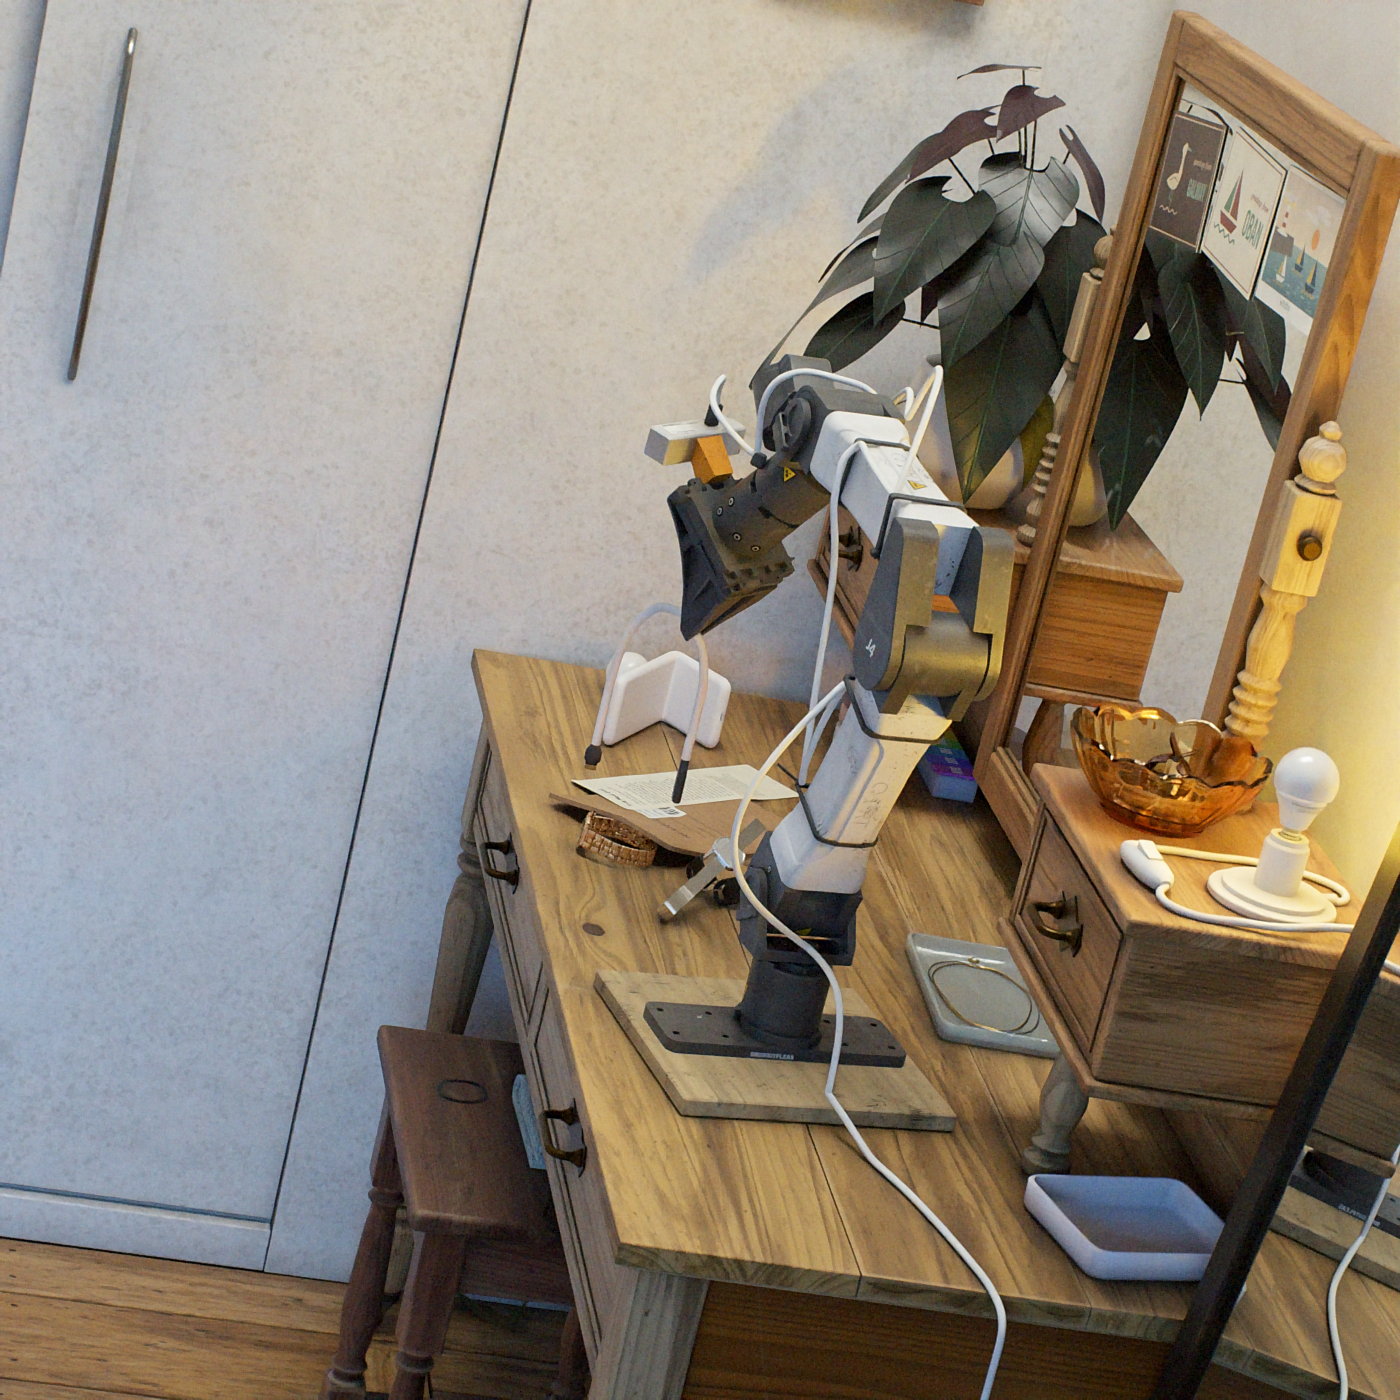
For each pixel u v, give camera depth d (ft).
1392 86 9.989
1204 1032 8.633
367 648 12.421
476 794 12.169
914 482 9.173
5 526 12.112
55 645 12.269
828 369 9.832
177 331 11.978
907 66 11.980
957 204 11.189
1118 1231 9.125
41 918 12.578
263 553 12.263
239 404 12.085
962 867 11.332
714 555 9.886
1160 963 8.559
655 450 9.937
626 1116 9.133
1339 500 9.119
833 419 9.417
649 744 11.746
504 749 11.403
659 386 12.219
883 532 9.092
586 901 10.390
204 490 12.164
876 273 11.139
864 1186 9.063
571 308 12.091
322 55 11.750
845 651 12.618
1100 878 8.724
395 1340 12.846
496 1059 11.523
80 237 11.835
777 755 9.147
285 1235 13.052
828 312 12.215
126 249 11.868
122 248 11.865
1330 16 10.553
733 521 9.860
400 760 12.526
